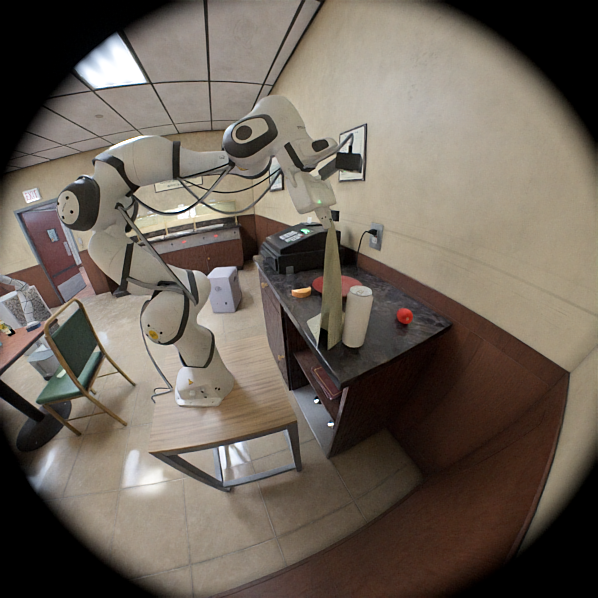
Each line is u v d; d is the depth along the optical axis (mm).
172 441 406
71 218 216
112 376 1306
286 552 511
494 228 407
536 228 299
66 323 677
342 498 740
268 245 1120
